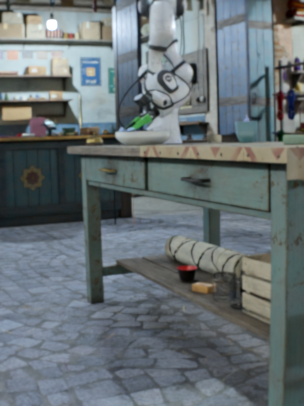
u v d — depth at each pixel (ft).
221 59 20.652
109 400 5.981
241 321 6.401
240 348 7.433
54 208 19.031
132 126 8.374
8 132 25.413
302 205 4.719
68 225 18.807
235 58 19.869
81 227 18.319
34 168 18.687
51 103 26.055
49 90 25.964
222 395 6.019
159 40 8.440
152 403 5.892
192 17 22.273
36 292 10.477
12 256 13.873
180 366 6.879
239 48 19.601
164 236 16.200
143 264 9.500
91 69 26.631
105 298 10.000
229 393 6.068
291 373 4.840
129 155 7.211
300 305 4.806
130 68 18.543
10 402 5.948
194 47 22.317
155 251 14.079
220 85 20.849
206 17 21.315
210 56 21.305
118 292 10.387
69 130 20.558
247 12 19.175
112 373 6.723
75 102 26.489
